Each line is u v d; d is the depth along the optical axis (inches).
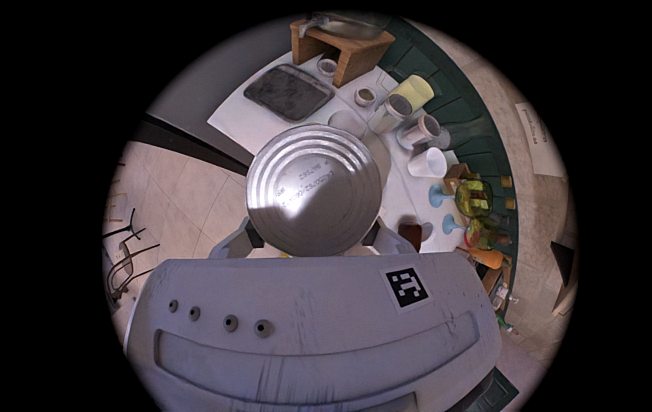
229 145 14.95
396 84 9.65
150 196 24.76
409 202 14.93
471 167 13.67
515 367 21.69
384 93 10.07
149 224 28.00
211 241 40.86
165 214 30.81
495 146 7.67
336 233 3.26
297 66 7.10
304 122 10.15
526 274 13.91
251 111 8.37
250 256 46.32
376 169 2.76
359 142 2.43
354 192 2.91
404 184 14.14
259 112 8.66
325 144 2.34
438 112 10.42
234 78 5.54
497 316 27.87
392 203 14.54
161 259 34.61
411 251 3.16
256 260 2.12
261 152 2.14
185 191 31.94
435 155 11.02
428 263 2.53
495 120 5.29
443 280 2.29
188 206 34.14
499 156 8.12
